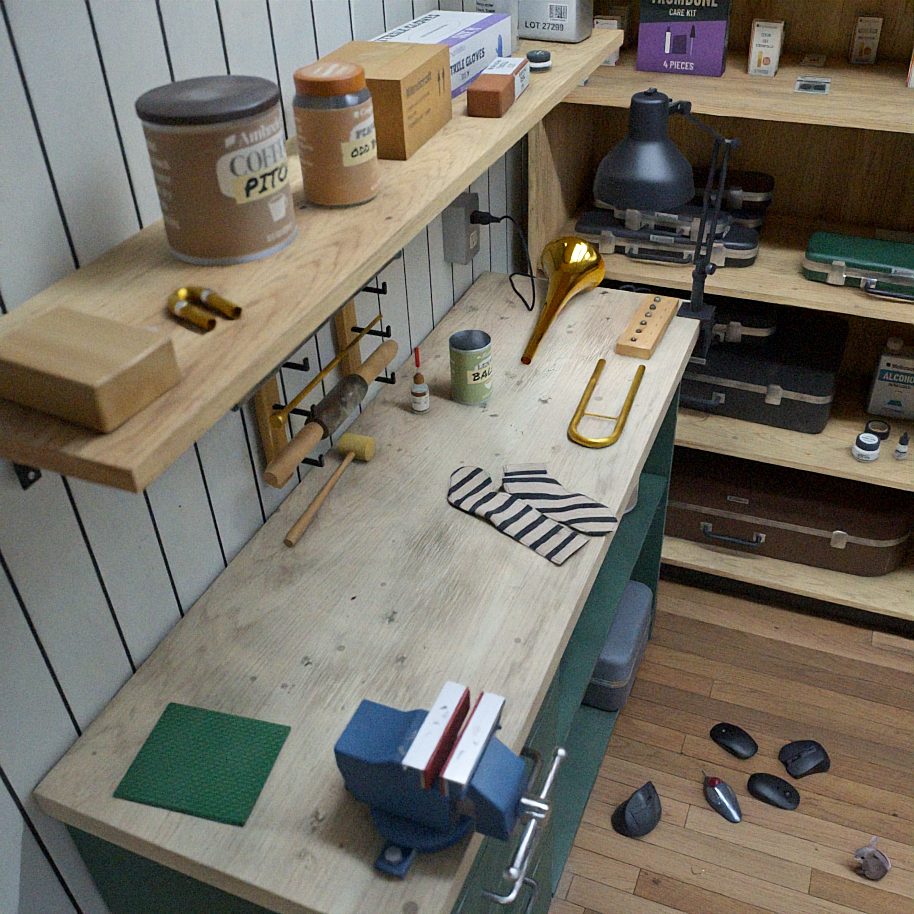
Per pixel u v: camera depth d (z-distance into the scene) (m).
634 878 1.822
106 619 1.061
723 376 2.173
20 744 0.971
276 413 1.208
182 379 0.714
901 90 1.771
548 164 1.998
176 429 0.662
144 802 0.968
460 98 1.270
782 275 1.958
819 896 1.774
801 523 2.271
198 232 0.857
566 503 1.322
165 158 0.824
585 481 1.369
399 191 1.004
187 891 1.013
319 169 0.948
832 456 2.099
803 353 2.128
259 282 0.842
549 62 1.356
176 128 0.801
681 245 2.000
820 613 2.357
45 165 0.854
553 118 1.968
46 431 0.665
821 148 2.096
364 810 0.954
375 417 1.522
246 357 0.737
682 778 1.996
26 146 0.829
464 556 1.252
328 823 0.944
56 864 1.062
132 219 0.972
